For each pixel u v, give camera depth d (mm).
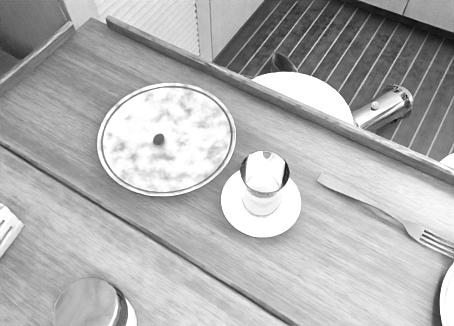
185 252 577
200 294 547
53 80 750
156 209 612
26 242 591
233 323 527
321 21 1901
